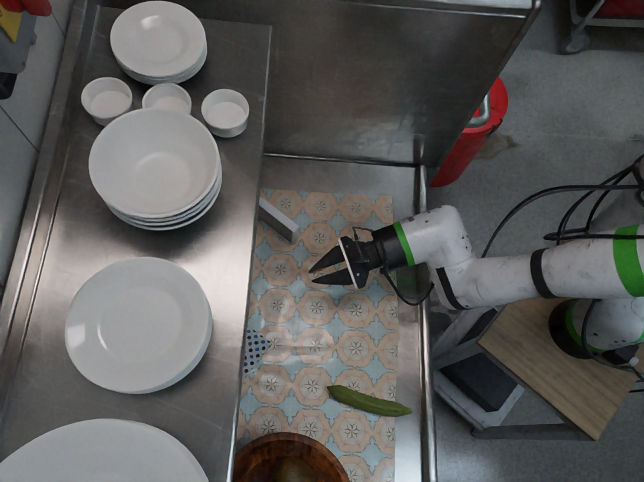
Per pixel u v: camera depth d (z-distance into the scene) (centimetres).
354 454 121.6
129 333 68.7
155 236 78.1
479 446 208.2
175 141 75.7
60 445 62.7
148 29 86.4
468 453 207.0
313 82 116.2
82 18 85.0
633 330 119.2
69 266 75.7
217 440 69.4
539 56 273.8
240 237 79.0
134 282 70.7
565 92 267.5
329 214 141.2
